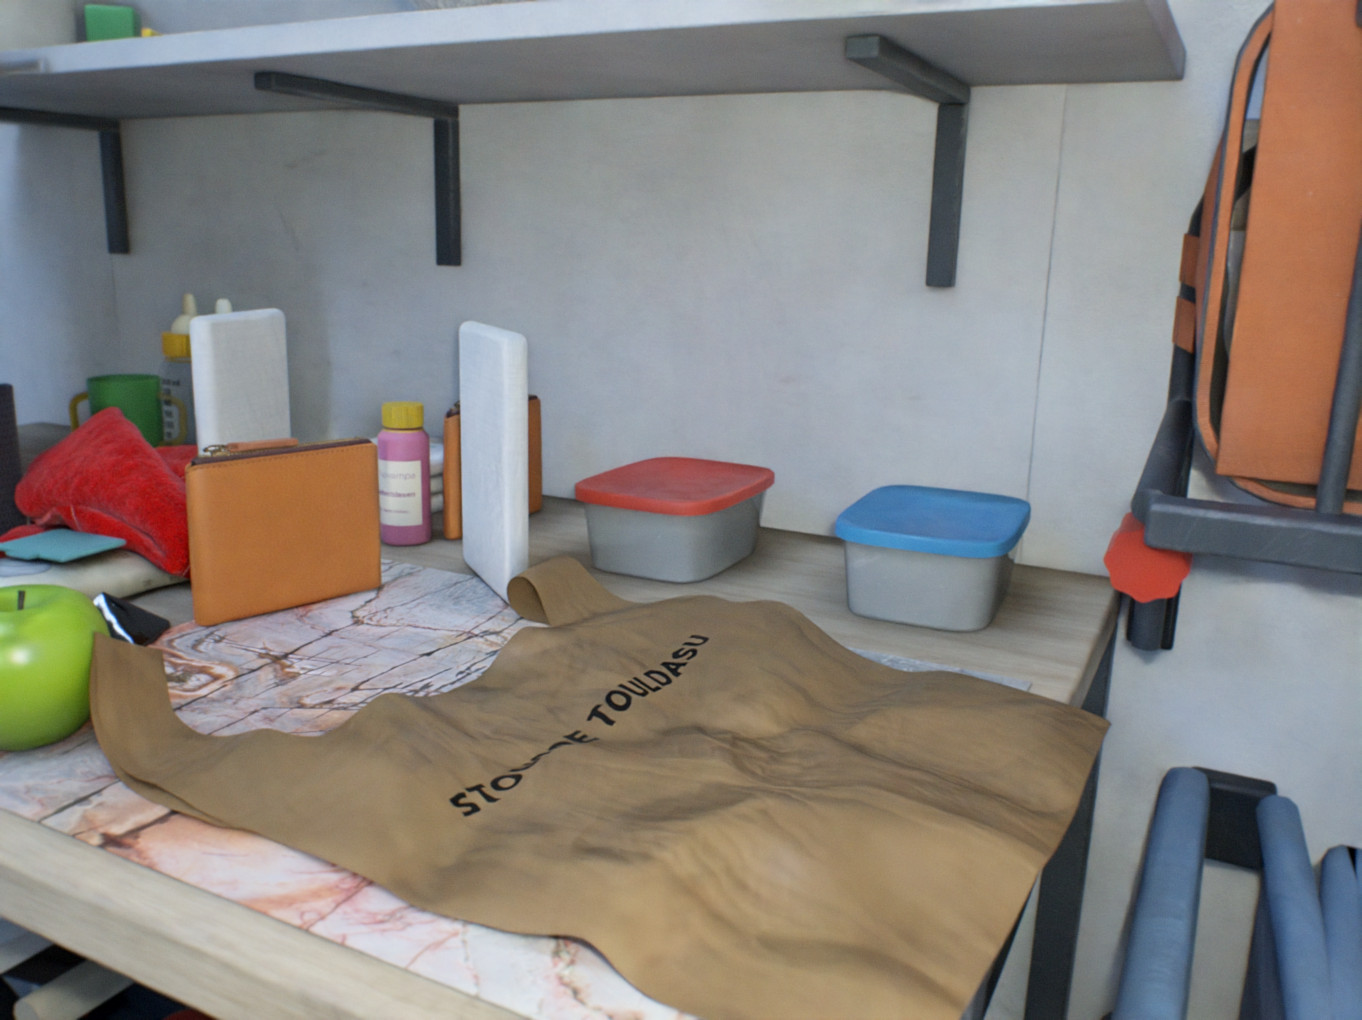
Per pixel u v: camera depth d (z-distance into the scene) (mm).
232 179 1139
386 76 825
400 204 1050
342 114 1060
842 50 665
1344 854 649
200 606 653
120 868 410
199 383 767
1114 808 856
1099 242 784
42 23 1040
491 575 730
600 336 980
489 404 704
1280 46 500
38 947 672
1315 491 566
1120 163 768
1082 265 792
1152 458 632
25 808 447
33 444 1202
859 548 875
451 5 740
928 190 830
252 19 1088
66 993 723
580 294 981
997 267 818
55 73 841
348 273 1094
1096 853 869
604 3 626
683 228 925
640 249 946
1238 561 783
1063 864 841
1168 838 653
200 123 1145
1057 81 759
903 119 828
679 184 919
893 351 865
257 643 635
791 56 692
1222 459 567
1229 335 758
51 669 478
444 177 1002
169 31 1140
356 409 1123
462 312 1041
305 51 728
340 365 1121
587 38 649
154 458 749
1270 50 502
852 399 888
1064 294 801
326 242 1099
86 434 772
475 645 642
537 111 965
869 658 638
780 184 880
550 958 364
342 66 779
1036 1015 875
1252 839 734
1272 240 526
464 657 623
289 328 1143
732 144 891
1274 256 527
